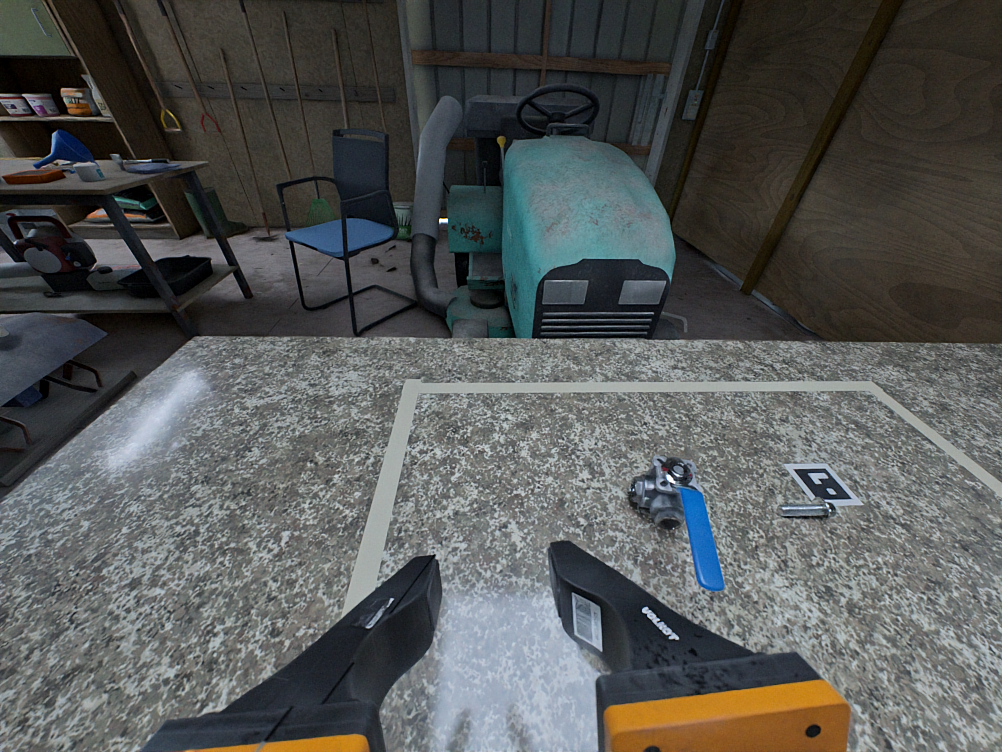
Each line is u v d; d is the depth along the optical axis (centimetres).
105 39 243.9
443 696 25.5
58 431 131.8
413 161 314.7
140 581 30.6
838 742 6.0
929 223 150.9
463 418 47.4
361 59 268.2
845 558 34.2
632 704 6.2
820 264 201.1
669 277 94.4
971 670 27.4
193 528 34.5
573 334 103.3
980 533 36.6
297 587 30.8
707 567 25.4
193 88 266.5
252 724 6.4
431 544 34.1
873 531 36.5
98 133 284.7
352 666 8.5
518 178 108.3
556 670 26.9
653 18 283.6
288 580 31.2
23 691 24.7
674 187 342.5
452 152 335.2
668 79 304.3
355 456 42.0
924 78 150.8
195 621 28.5
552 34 285.5
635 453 43.7
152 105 277.0
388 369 55.2
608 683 6.6
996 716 25.3
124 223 144.8
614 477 40.8
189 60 261.6
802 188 208.1
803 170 206.2
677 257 311.3
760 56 239.4
